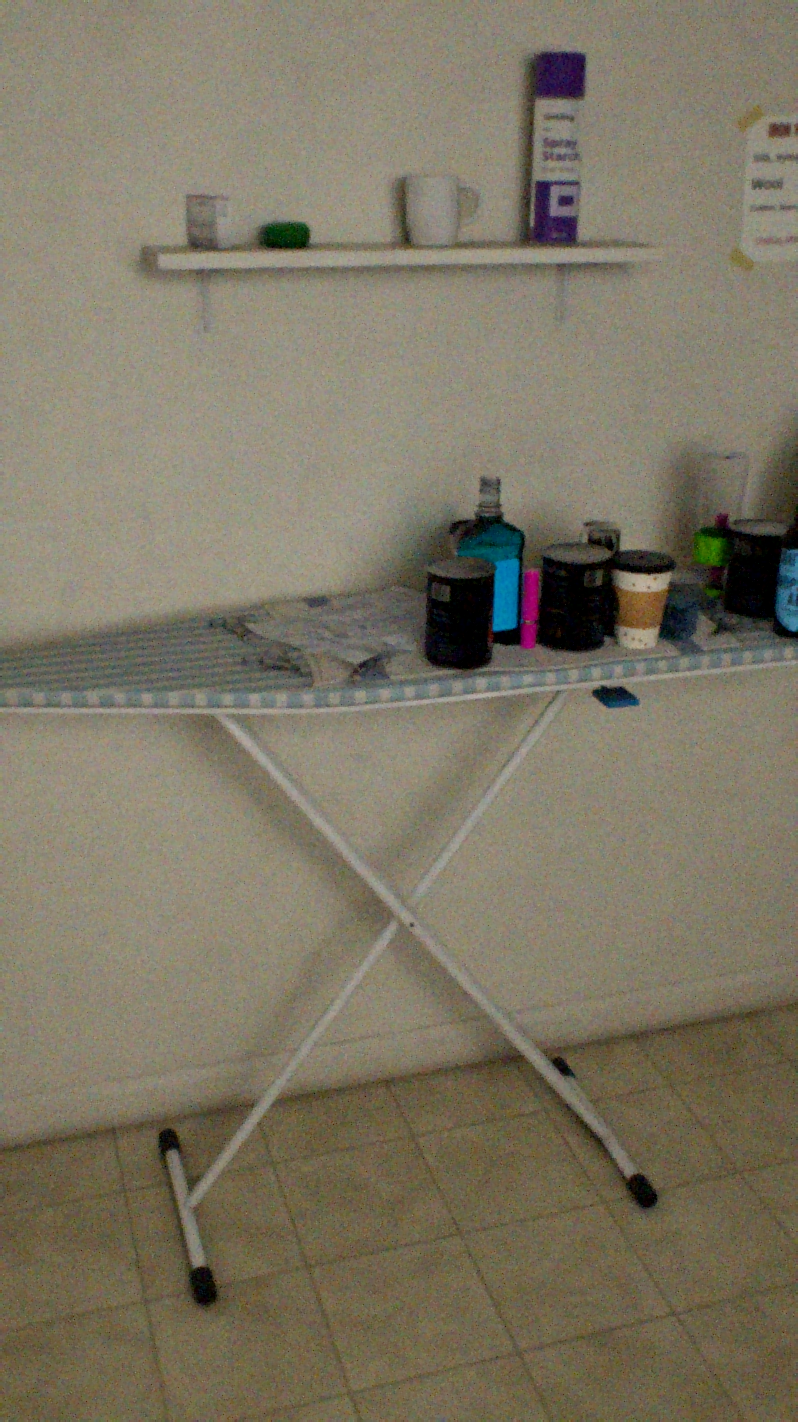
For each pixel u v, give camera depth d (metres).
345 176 1.838
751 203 2.017
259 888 2.186
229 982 2.232
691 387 2.095
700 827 2.397
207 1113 2.290
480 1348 1.841
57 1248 2.003
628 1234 2.039
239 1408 1.749
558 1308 1.907
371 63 1.797
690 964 2.502
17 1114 2.191
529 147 1.895
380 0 1.772
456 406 1.998
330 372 1.927
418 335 1.944
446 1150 2.210
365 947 2.284
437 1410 1.749
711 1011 2.541
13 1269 1.964
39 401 1.827
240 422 1.915
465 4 1.804
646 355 2.055
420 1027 2.374
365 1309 1.903
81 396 1.841
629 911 2.418
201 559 1.969
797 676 2.344
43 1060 2.183
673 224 1.995
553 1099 2.331
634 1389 1.780
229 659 1.731
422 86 1.826
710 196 1.996
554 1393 1.774
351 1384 1.785
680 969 2.499
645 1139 2.237
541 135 1.806
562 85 1.773
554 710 1.924
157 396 1.870
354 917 2.257
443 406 1.992
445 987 2.360
